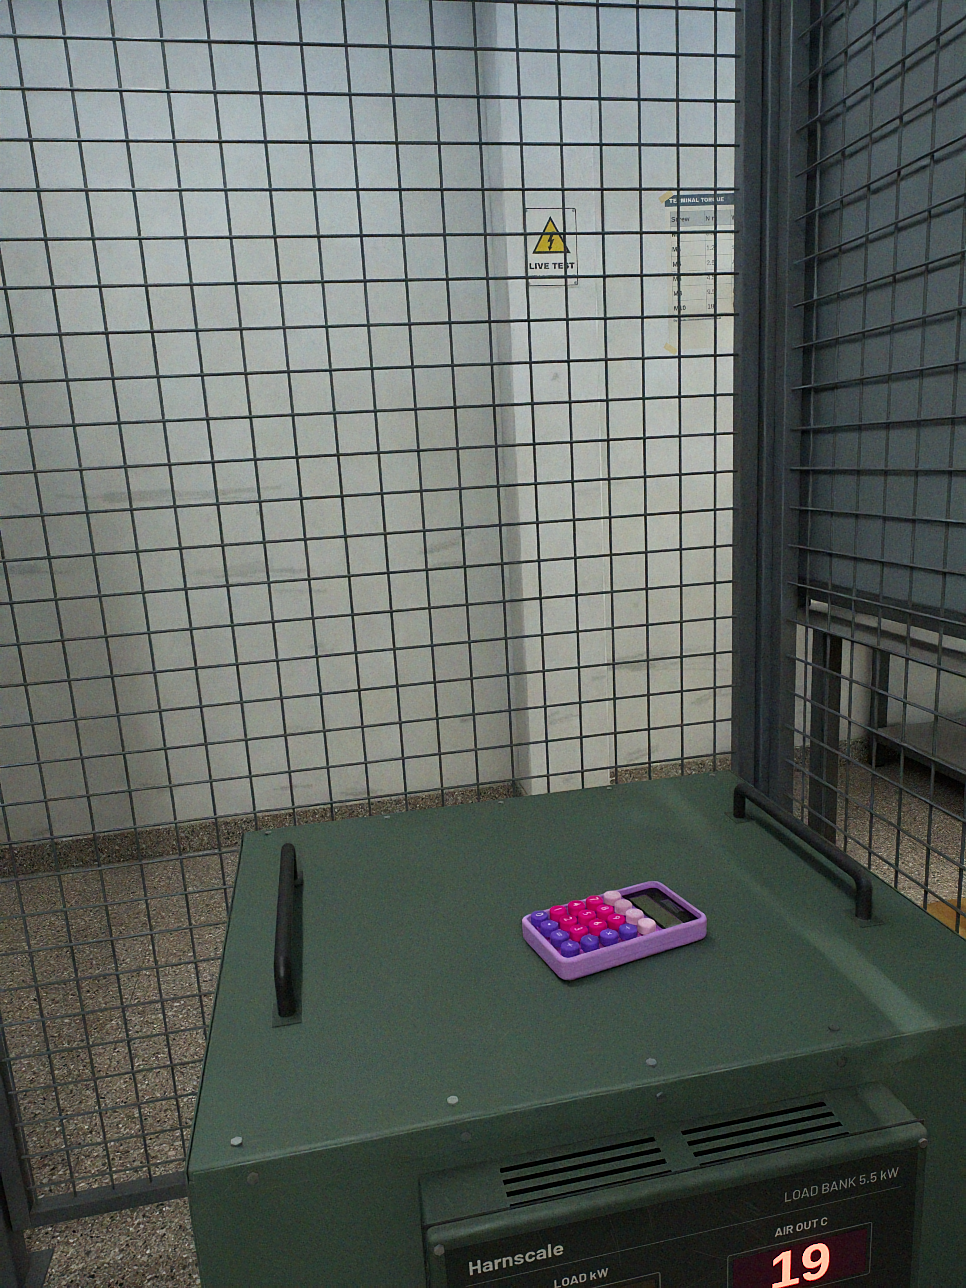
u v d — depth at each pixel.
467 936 0.812
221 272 2.303
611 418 2.585
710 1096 0.625
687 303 2.559
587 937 0.749
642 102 2.423
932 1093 0.668
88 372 2.289
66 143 2.177
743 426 1.162
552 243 2.305
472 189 1.046
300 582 2.505
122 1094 1.590
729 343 2.608
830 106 1.057
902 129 0.889
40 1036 1.770
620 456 2.614
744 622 1.220
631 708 2.787
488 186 2.389
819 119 1.019
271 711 2.563
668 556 2.708
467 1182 0.580
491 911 0.854
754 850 0.950
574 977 0.730
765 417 1.153
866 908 0.797
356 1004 0.720
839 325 1.023
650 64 2.407
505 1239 0.550
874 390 1.027
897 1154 0.599
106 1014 1.830
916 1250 0.622
